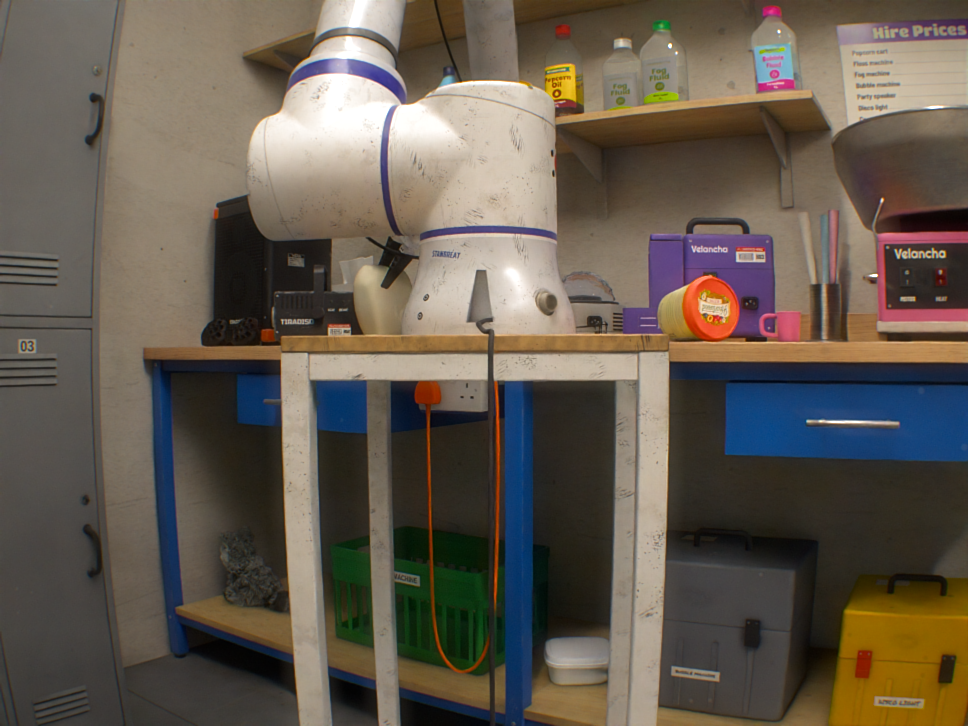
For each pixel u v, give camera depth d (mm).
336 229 952
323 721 786
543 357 766
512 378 768
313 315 1866
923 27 1639
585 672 1654
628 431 1114
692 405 1975
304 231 958
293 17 2554
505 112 883
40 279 1384
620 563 1117
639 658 761
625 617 1117
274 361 1873
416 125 898
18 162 1323
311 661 785
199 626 2059
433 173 891
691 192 1967
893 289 1267
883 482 1731
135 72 2030
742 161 1897
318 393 1795
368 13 1010
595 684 1664
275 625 2019
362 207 919
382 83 966
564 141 1910
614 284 2077
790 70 1630
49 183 1390
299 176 908
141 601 2067
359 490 2512
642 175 2032
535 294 884
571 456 2143
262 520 2487
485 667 1732
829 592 1792
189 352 1988
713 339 1390
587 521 2121
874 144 1248
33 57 1324
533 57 2185
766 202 1870
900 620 1288
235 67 2353
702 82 1942
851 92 1746
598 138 1972
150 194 2110
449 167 888
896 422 1150
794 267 1839
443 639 1768
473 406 1563
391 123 903
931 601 1336
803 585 1485
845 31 1742
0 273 1305
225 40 2308
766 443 1300
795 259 1838
